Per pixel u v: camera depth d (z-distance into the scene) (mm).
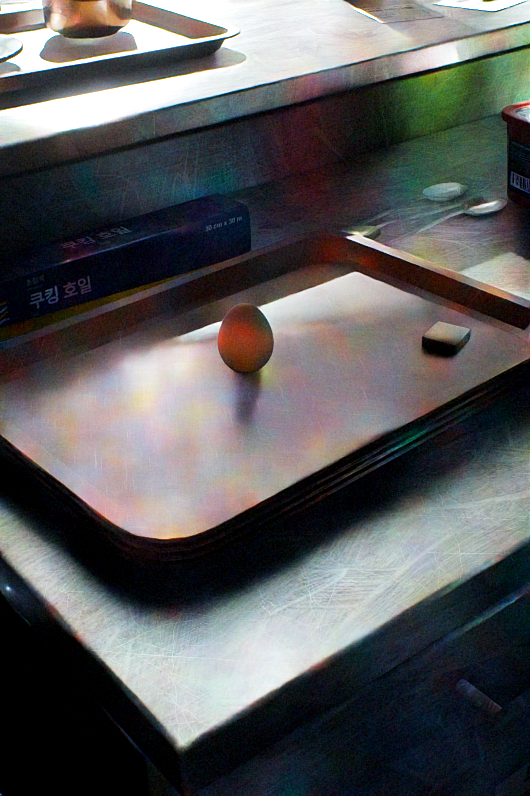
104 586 657
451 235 1112
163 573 666
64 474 688
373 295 945
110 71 1115
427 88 1365
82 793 721
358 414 777
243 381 823
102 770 666
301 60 1146
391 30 1254
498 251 1073
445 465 756
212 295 947
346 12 1347
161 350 870
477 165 1294
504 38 1259
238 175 1232
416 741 708
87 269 961
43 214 1097
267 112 1230
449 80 1384
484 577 668
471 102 1425
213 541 646
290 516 678
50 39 1258
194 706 572
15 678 759
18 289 926
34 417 787
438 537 688
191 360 854
